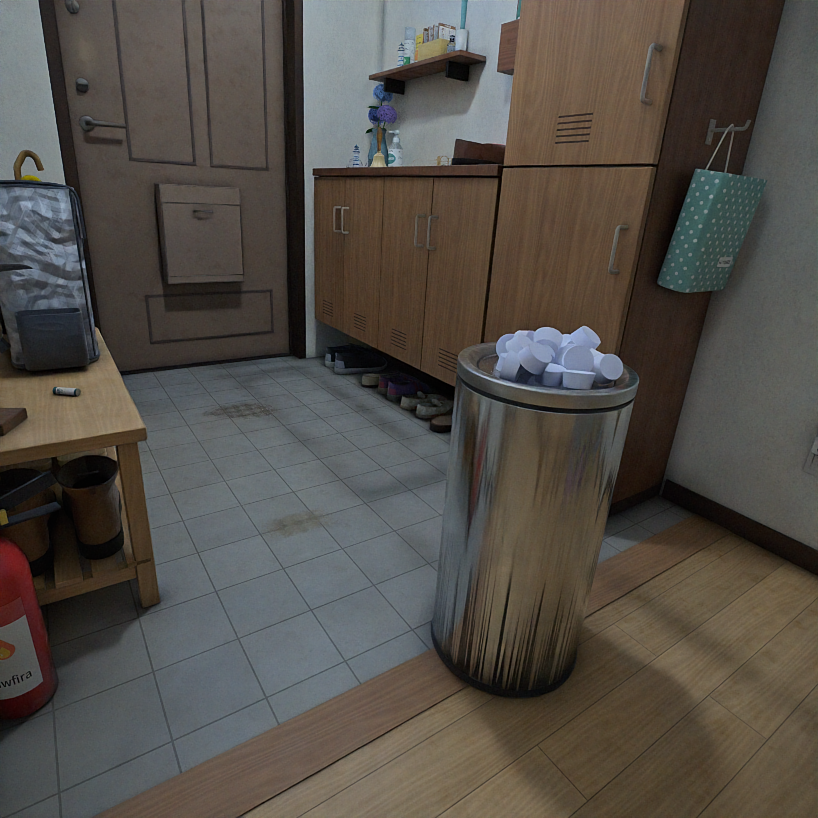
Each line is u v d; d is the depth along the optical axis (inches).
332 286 100.31
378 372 108.67
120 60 83.73
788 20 48.95
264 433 78.37
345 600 47.08
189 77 89.72
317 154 101.95
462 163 69.47
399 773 33.06
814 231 50.02
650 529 60.45
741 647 44.42
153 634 42.17
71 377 47.69
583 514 33.61
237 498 61.53
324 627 43.99
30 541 39.52
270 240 106.78
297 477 66.88
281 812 30.53
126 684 37.77
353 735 35.12
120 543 43.96
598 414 30.95
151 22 84.40
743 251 55.44
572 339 35.93
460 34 79.68
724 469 60.68
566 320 56.29
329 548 53.87
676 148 46.90
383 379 95.96
